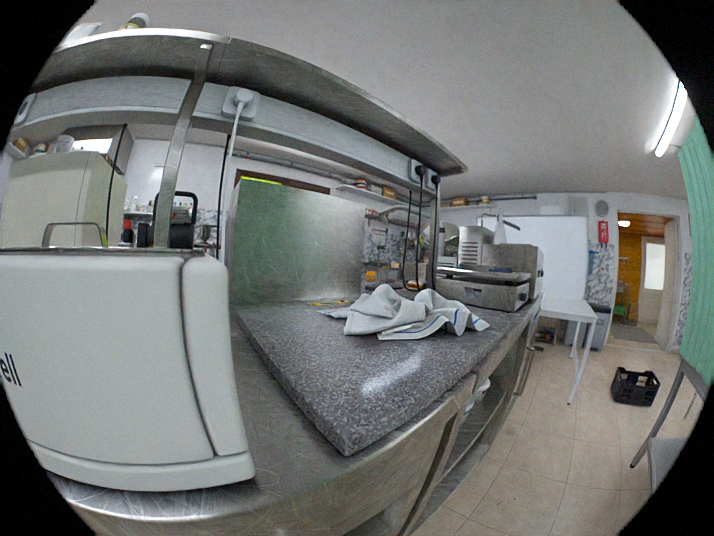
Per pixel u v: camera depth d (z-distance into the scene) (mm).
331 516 114
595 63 361
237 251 520
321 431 143
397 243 4236
